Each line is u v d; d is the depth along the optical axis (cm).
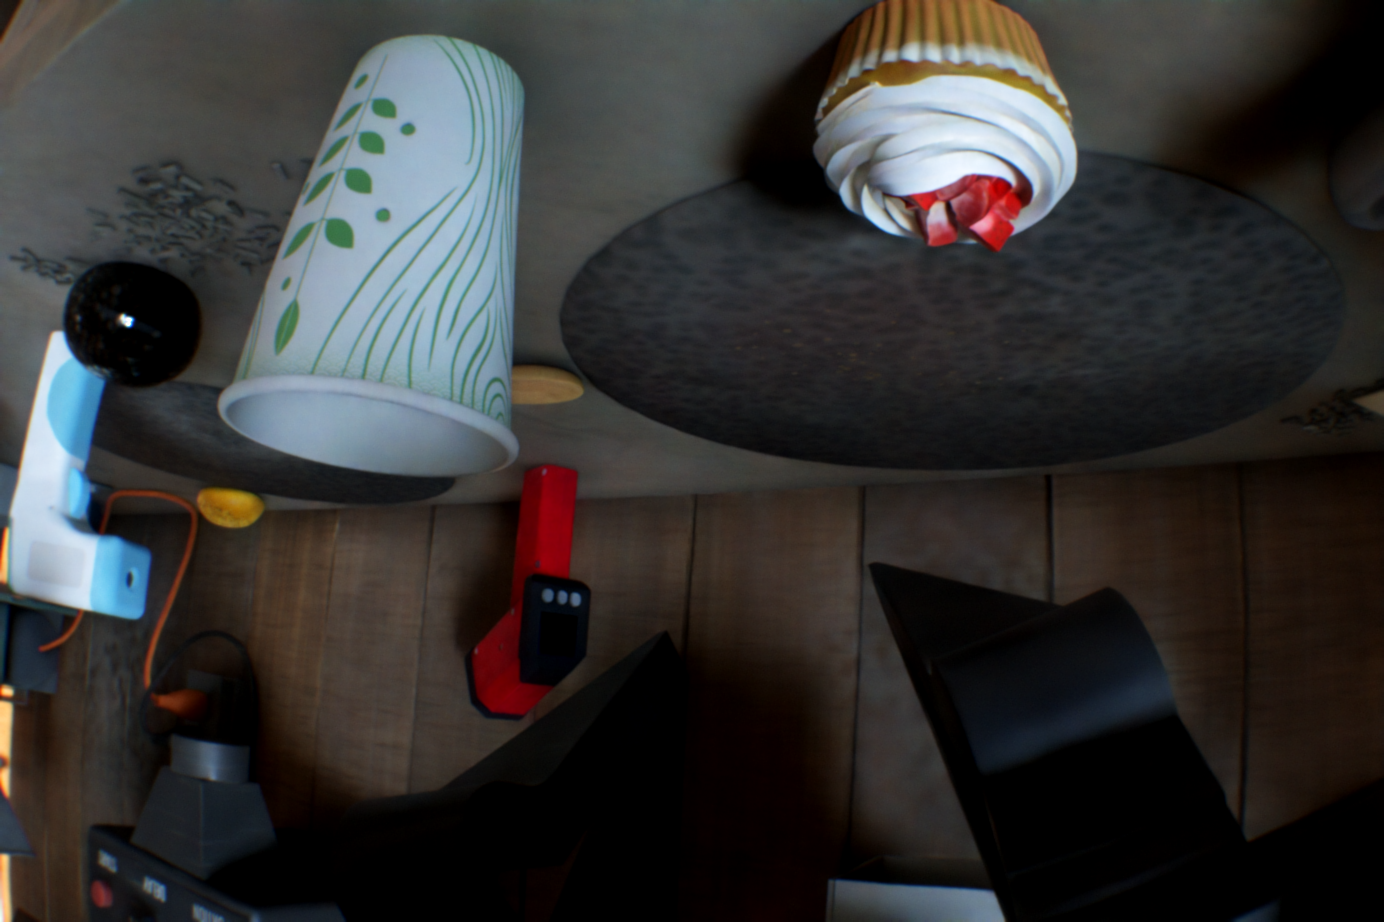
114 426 65.9
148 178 30.2
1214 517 58.6
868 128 20.8
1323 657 52.4
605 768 12.2
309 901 57.8
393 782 82.8
